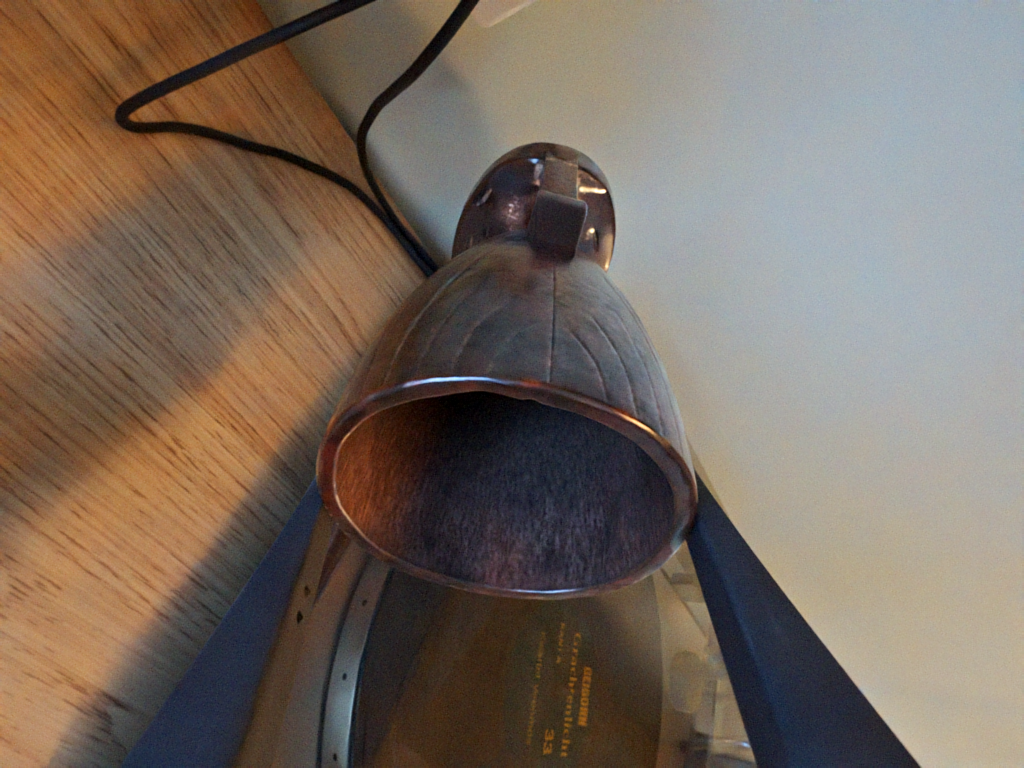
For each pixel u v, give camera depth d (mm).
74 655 270
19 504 262
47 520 269
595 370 129
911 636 637
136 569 293
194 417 324
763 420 506
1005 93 305
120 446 295
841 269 396
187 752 103
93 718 273
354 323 414
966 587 558
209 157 348
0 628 252
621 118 378
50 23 294
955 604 579
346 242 417
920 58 307
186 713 109
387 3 379
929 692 698
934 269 375
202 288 336
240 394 345
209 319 337
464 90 401
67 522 274
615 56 355
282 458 360
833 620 666
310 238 395
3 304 266
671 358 494
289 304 377
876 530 548
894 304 399
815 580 628
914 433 463
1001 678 634
